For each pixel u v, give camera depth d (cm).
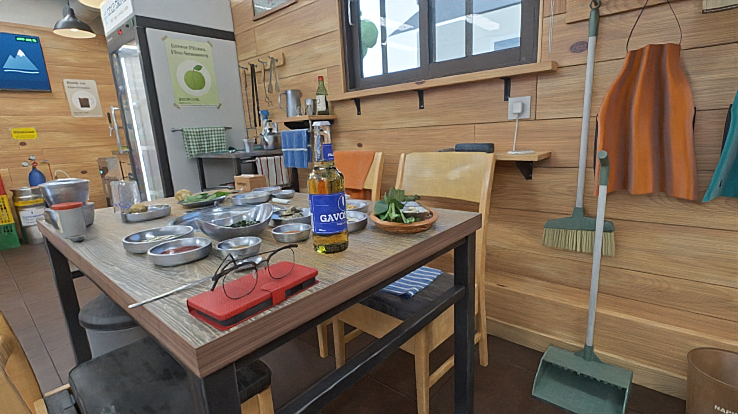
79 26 313.5
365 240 75.4
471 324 99.1
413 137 176.8
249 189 151.1
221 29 251.8
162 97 228.4
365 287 60.7
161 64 226.0
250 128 261.3
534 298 149.4
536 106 137.5
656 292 124.2
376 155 173.2
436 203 175.6
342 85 200.6
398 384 136.2
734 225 108.1
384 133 188.1
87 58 420.1
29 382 82.1
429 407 124.2
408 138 178.8
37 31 386.3
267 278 52.6
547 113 135.5
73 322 124.5
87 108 424.7
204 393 42.5
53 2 393.6
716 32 102.6
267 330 46.6
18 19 374.9
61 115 408.1
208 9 243.8
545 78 133.6
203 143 245.4
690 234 115.2
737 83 101.9
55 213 91.7
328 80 207.0
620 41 117.1
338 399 130.3
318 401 58.2
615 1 114.4
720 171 100.7
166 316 47.3
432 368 144.2
